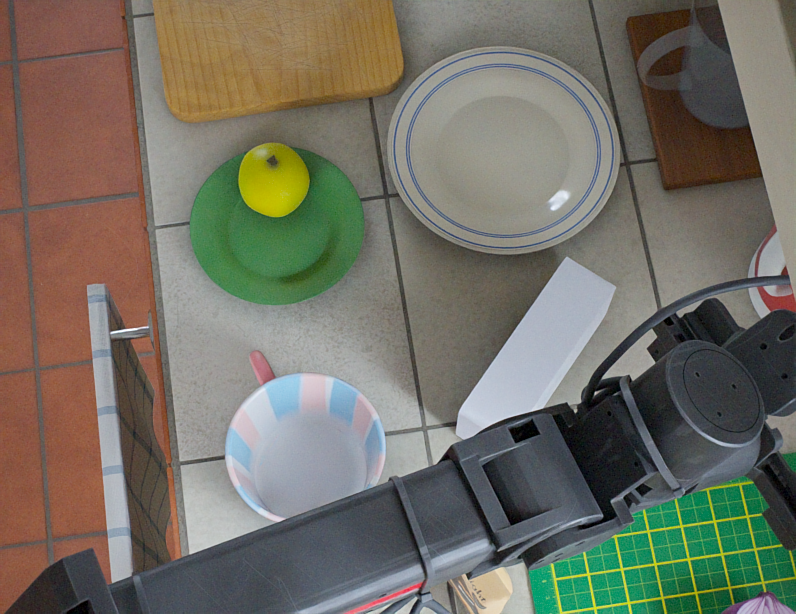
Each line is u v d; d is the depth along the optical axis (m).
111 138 2.246
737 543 1.126
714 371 0.774
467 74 1.247
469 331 1.186
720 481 0.856
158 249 1.210
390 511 0.738
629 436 0.769
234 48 1.255
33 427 2.091
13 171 2.227
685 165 1.221
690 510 1.134
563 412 0.806
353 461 1.141
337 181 1.213
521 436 0.803
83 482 2.064
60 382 2.114
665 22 1.267
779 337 0.809
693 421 0.748
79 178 2.223
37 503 2.054
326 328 1.187
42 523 2.045
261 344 1.182
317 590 0.711
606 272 1.204
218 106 1.236
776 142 0.545
